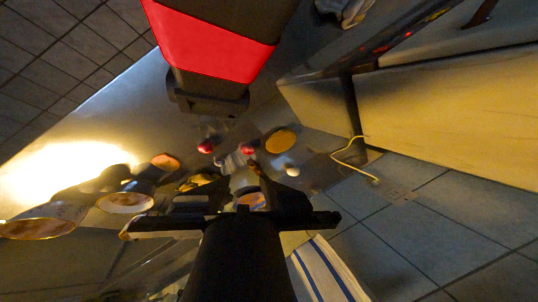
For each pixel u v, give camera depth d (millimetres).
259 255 66
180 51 60
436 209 302
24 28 559
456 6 219
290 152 404
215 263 63
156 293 509
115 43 661
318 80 294
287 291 59
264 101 282
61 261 520
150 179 303
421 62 201
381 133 378
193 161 312
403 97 254
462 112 210
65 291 478
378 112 325
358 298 201
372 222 343
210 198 115
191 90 98
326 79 299
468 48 158
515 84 155
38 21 560
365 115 364
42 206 233
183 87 95
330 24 237
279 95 285
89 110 200
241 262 62
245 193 453
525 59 138
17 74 622
